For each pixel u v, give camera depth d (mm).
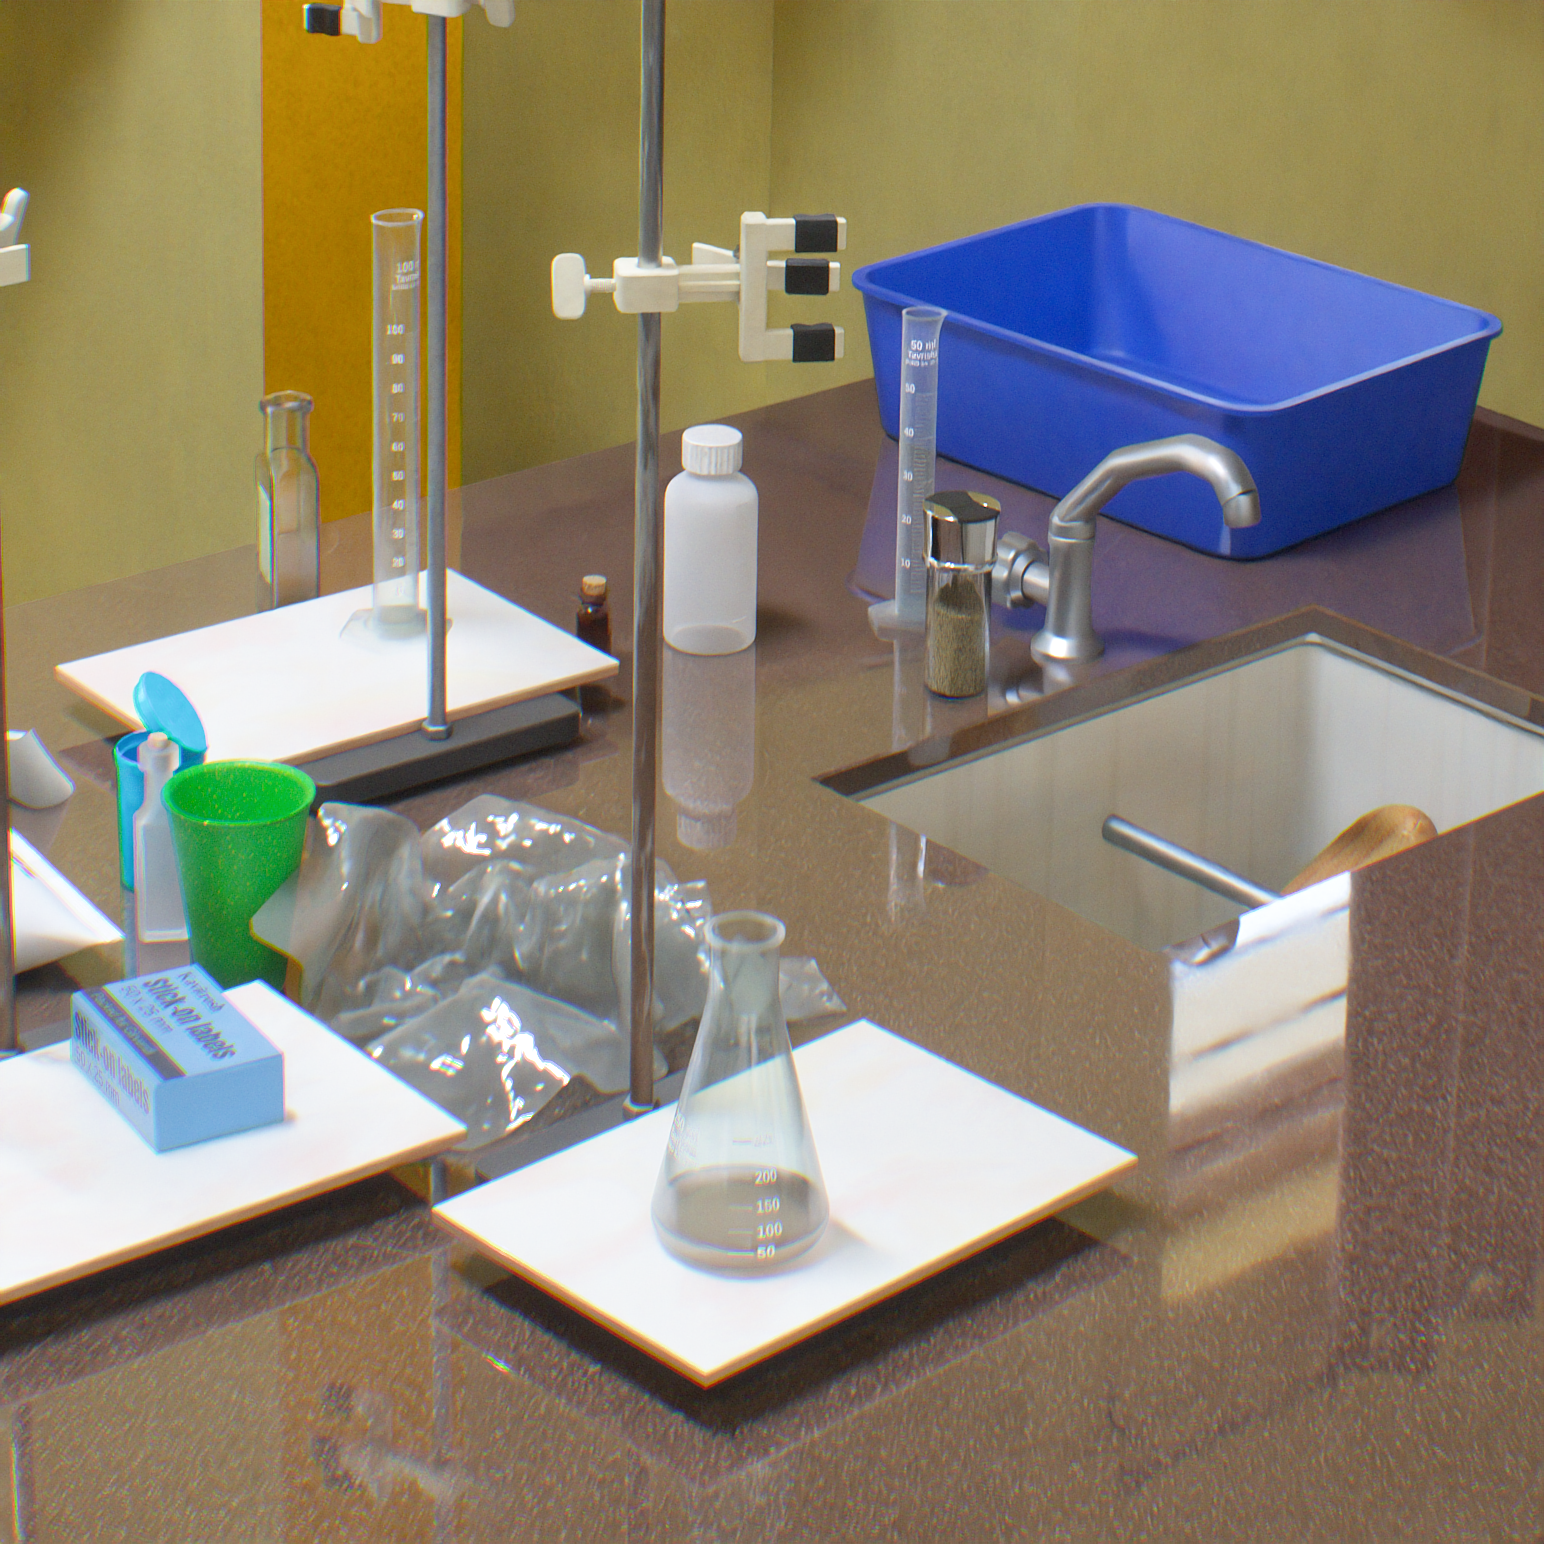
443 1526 1924
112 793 2648
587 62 5354
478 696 2736
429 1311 2098
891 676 2876
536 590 2993
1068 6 5153
